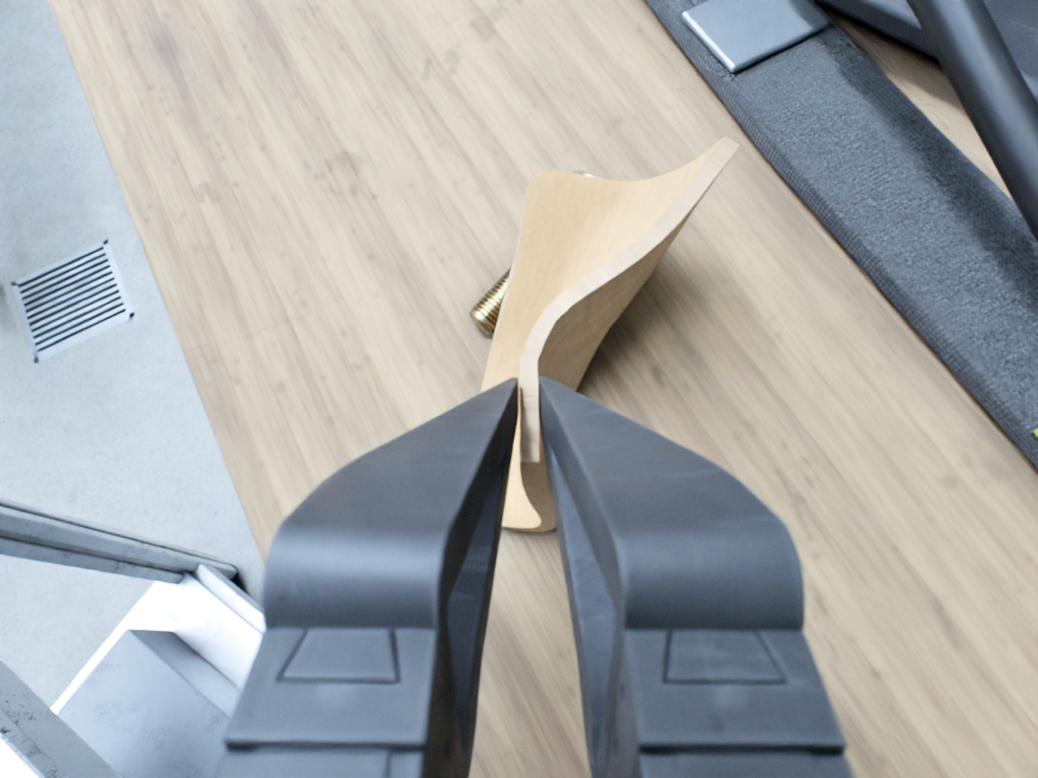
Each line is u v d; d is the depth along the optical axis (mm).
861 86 210
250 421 193
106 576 1086
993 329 178
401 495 83
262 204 221
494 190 217
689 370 190
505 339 186
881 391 184
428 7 249
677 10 226
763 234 205
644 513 78
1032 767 151
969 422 180
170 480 1139
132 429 1177
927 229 190
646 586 70
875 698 158
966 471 175
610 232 185
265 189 223
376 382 195
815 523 173
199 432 1167
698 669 68
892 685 158
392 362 197
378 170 223
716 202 210
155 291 1278
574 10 243
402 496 83
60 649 1049
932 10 163
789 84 212
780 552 71
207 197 223
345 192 220
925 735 154
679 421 185
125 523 1117
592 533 87
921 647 161
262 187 223
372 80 237
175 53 248
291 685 67
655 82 229
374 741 63
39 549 669
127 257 1310
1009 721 154
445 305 203
